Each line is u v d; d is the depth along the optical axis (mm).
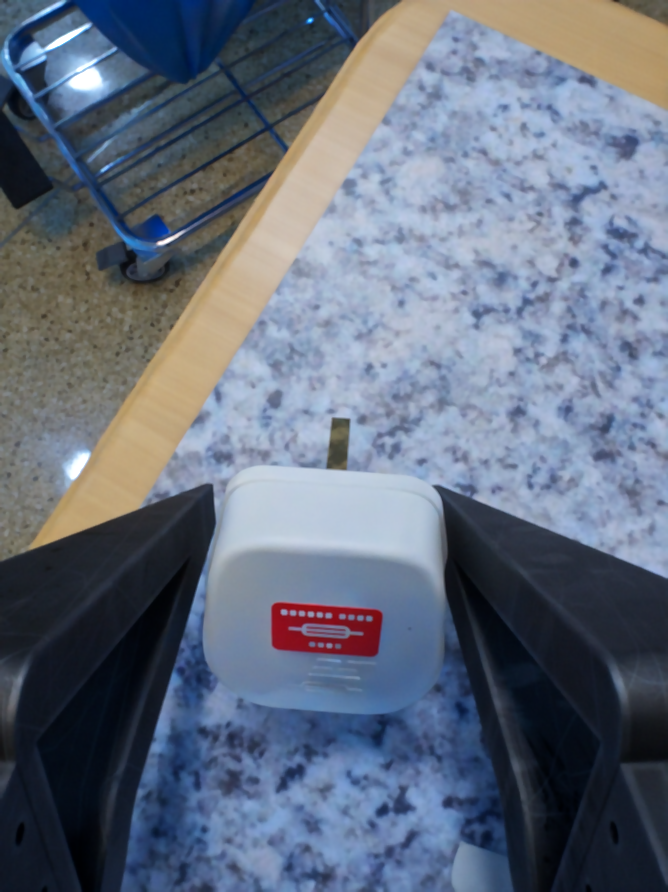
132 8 767
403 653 126
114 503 165
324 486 123
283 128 1190
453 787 151
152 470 166
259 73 1212
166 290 1130
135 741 106
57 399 1093
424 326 172
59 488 1064
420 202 179
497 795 150
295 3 1242
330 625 122
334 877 147
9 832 69
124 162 1073
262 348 171
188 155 1180
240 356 171
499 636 119
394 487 123
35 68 1109
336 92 188
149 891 147
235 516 120
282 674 132
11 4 1243
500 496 164
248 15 1088
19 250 1145
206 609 123
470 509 126
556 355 171
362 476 125
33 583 89
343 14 1128
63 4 1100
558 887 88
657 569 160
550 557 101
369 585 117
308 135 186
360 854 148
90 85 1208
